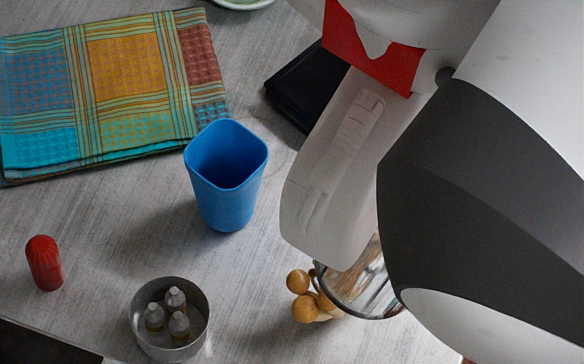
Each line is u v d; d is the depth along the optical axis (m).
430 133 0.330
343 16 0.432
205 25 1.243
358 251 0.534
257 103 1.215
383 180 0.343
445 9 0.399
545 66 0.321
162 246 1.130
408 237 0.329
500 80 0.327
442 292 0.323
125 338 1.082
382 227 0.347
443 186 0.315
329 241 0.512
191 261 1.124
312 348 1.084
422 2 0.394
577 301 0.303
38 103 1.191
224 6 1.250
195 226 1.142
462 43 0.420
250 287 1.112
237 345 1.083
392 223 0.337
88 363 0.998
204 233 1.139
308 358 1.079
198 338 1.041
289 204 0.504
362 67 0.466
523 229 0.302
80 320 1.089
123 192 1.158
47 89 1.200
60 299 1.099
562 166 0.306
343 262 0.527
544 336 0.313
